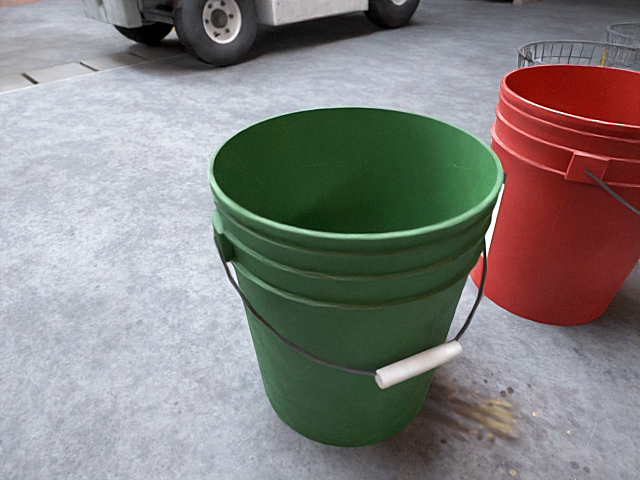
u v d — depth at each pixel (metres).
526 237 0.644
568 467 0.521
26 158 1.315
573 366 0.644
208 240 0.934
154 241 0.935
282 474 0.524
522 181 0.610
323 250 0.330
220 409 0.599
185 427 0.578
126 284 0.821
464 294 0.779
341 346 0.407
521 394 0.608
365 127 0.563
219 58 2.112
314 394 0.478
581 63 2.128
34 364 0.668
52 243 0.938
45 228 0.988
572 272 0.635
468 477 0.516
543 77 0.720
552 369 0.641
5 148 1.386
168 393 0.622
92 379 0.643
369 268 0.338
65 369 0.659
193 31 1.958
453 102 1.654
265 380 0.560
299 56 2.333
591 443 0.545
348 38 2.715
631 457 0.528
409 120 0.534
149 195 1.103
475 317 0.732
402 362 0.404
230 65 2.204
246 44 2.182
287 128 0.544
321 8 2.402
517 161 0.608
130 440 0.563
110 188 1.140
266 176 0.555
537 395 0.605
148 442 0.561
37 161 1.294
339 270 0.341
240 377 0.643
